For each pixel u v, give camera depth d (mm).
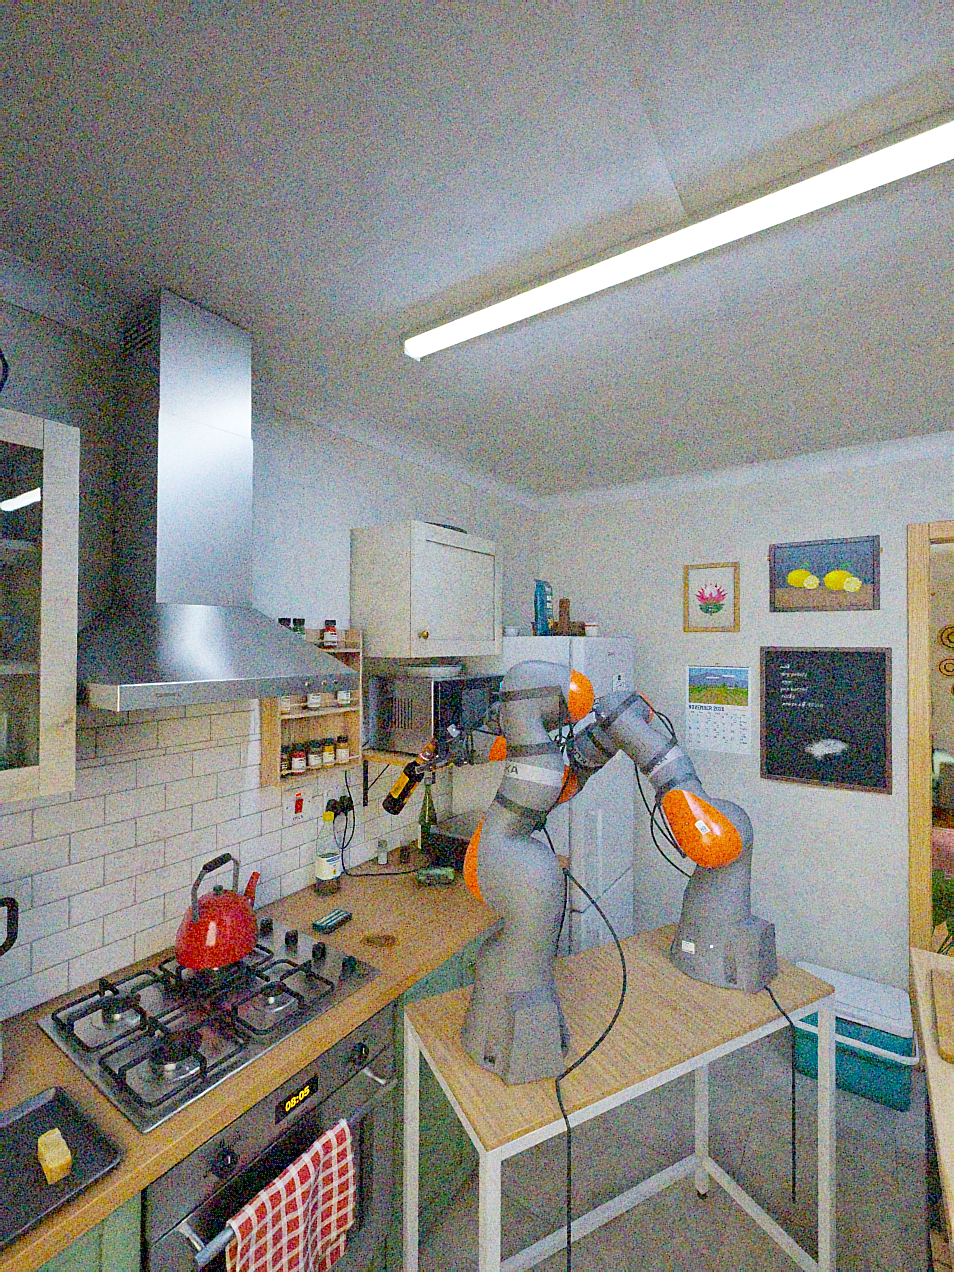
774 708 2625
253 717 1789
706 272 1275
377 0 740
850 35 780
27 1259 794
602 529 3136
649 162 983
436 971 1622
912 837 2331
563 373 1768
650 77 840
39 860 1325
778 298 1378
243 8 750
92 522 1423
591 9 745
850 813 2467
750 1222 1708
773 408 2027
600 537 3142
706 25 768
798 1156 1928
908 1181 1840
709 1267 1585
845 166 965
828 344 1590
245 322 1492
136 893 1501
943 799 5533
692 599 2850
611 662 2485
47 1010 1304
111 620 1344
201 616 1356
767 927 1445
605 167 999
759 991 1420
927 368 1727
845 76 837
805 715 2554
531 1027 1124
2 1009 1267
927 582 2313
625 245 1183
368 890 1938
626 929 2630
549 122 913
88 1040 1199
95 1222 864
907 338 1557
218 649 1286
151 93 867
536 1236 1665
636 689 3016
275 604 1863
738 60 815
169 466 1337
